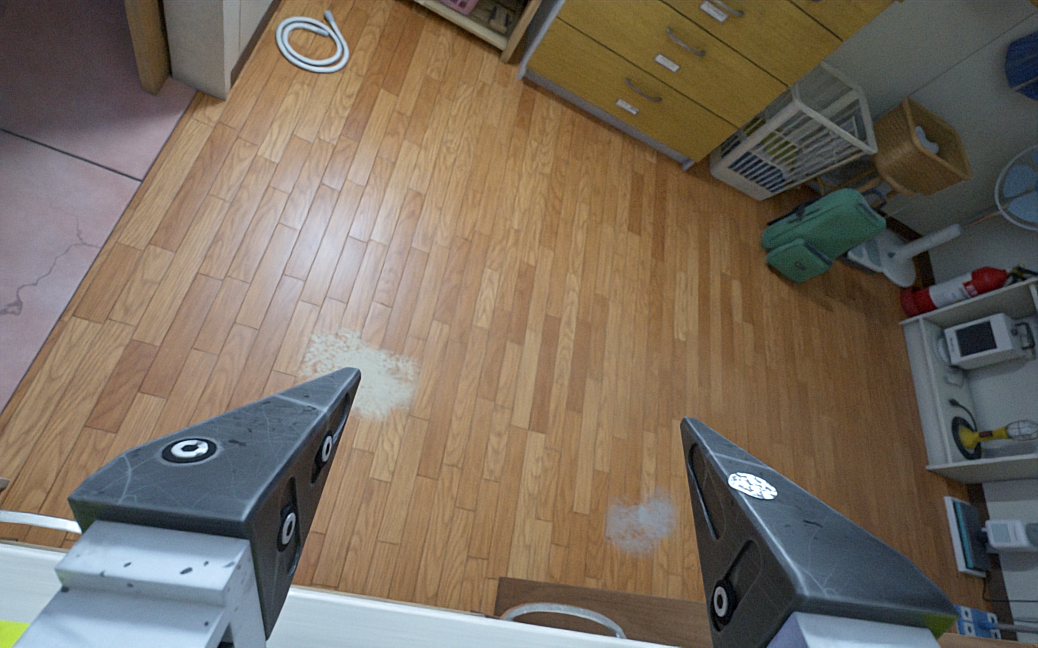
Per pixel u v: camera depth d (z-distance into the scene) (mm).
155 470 84
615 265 1795
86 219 1131
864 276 2513
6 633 77
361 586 1129
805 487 1843
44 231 1090
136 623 71
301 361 1231
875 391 2231
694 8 1564
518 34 1783
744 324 1995
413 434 1290
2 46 1173
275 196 1338
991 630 2003
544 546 1343
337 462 1191
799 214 2035
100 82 1241
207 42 1208
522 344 1520
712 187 2203
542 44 1741
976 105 2121
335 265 1347
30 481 951
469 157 1668
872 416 2162
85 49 1251
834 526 100
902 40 1943
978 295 2362
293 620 347
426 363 1368
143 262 1153
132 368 1078
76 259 1098
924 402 2322
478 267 1542
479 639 394
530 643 410
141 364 1087
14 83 1158
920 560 1988
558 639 421
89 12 1285
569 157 1875
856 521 1902
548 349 1554
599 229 1819
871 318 2414
